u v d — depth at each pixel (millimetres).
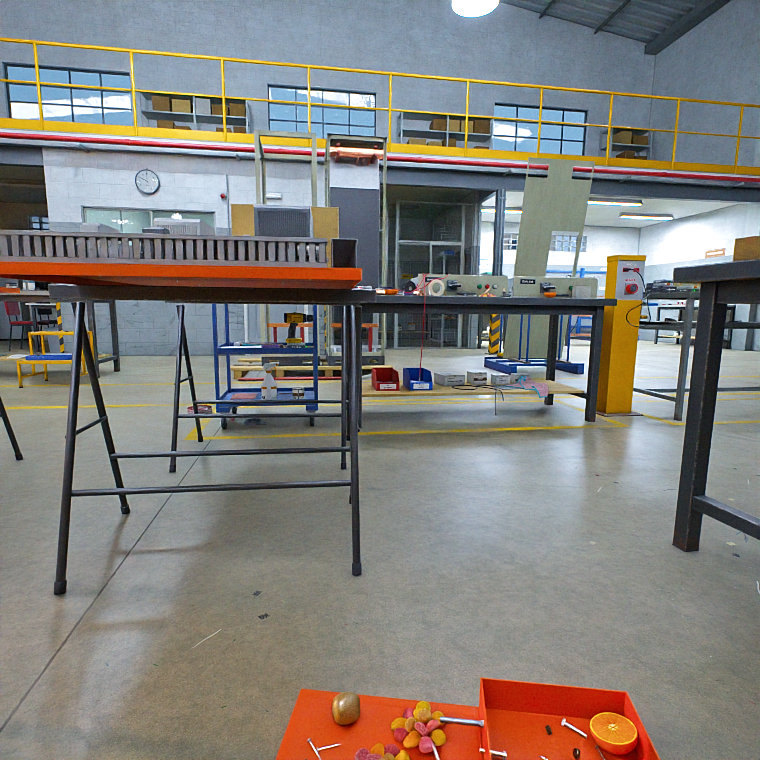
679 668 972
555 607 1167
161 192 6732
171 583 1252
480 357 7319
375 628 1084
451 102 11000
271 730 819
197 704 871
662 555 1422
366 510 1718
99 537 1496
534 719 839
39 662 970
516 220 11381
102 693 894
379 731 816
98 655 991
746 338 9130
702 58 10217
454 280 2945
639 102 11686
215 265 948
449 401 3778
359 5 10397
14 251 907
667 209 9985
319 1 10264
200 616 1119
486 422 3084
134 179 6654
